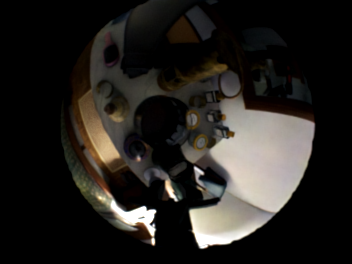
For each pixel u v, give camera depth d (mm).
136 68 154
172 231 50
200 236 398
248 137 426
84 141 649
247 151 464
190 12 235
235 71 114
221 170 818
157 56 231
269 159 335
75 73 315
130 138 260
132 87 269
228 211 658
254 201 519
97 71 177
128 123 280
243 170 550
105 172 839
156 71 301
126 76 249
